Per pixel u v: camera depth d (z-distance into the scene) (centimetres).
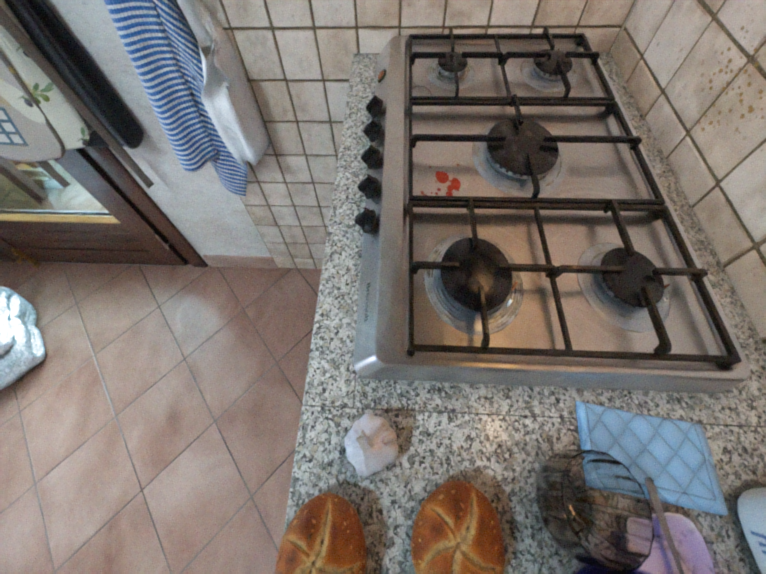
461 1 64.7
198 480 111.8
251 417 120.9
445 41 68.4
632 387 37.4
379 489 34.0
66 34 72.0
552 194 48.6
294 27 70.1
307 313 140.0
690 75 51.2
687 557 30.5
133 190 112.3
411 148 51.1
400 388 38.8
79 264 154.8
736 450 34.9
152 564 101.5
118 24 63.2
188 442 117.5
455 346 36.0
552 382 37.4
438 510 29.7
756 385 37.9
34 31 68.3
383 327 38.3
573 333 38.5
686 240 43.0
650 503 32.9
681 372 35.1
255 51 74.1
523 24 67.5
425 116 57.8
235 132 82.2
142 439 118.3
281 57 74.9
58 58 71.8
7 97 72.9
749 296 42.0
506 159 49.2
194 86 76.2
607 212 44.6
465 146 53.9
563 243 44.4
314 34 71.0
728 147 45.1
